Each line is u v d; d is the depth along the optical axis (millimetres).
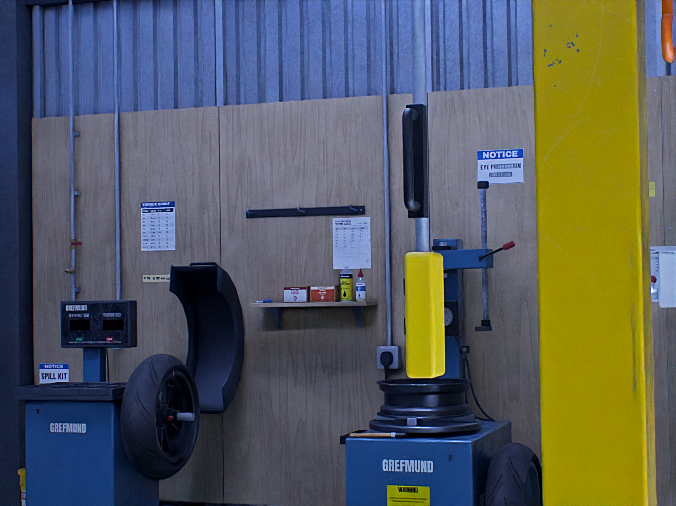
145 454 6219
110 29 7580
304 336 7067
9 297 7558
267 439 7122
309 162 7084
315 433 7032
